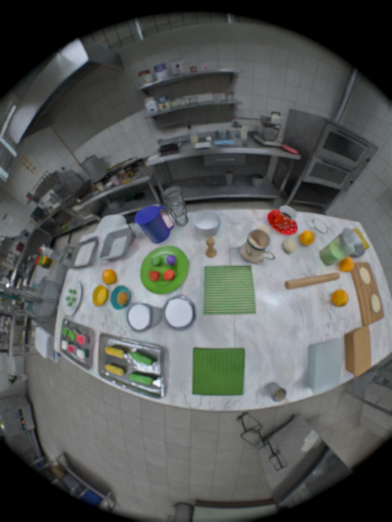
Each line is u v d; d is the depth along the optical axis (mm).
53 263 747
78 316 431
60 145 779
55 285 602
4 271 998
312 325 284
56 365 1051
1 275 931
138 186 1915
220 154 947
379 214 460
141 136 1085
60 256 632
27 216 1590
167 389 285
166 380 298
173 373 306
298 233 417
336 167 632
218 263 424
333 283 313
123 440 581
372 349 158
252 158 1374
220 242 455
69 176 1154
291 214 394
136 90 441
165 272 404
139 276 454
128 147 1202
